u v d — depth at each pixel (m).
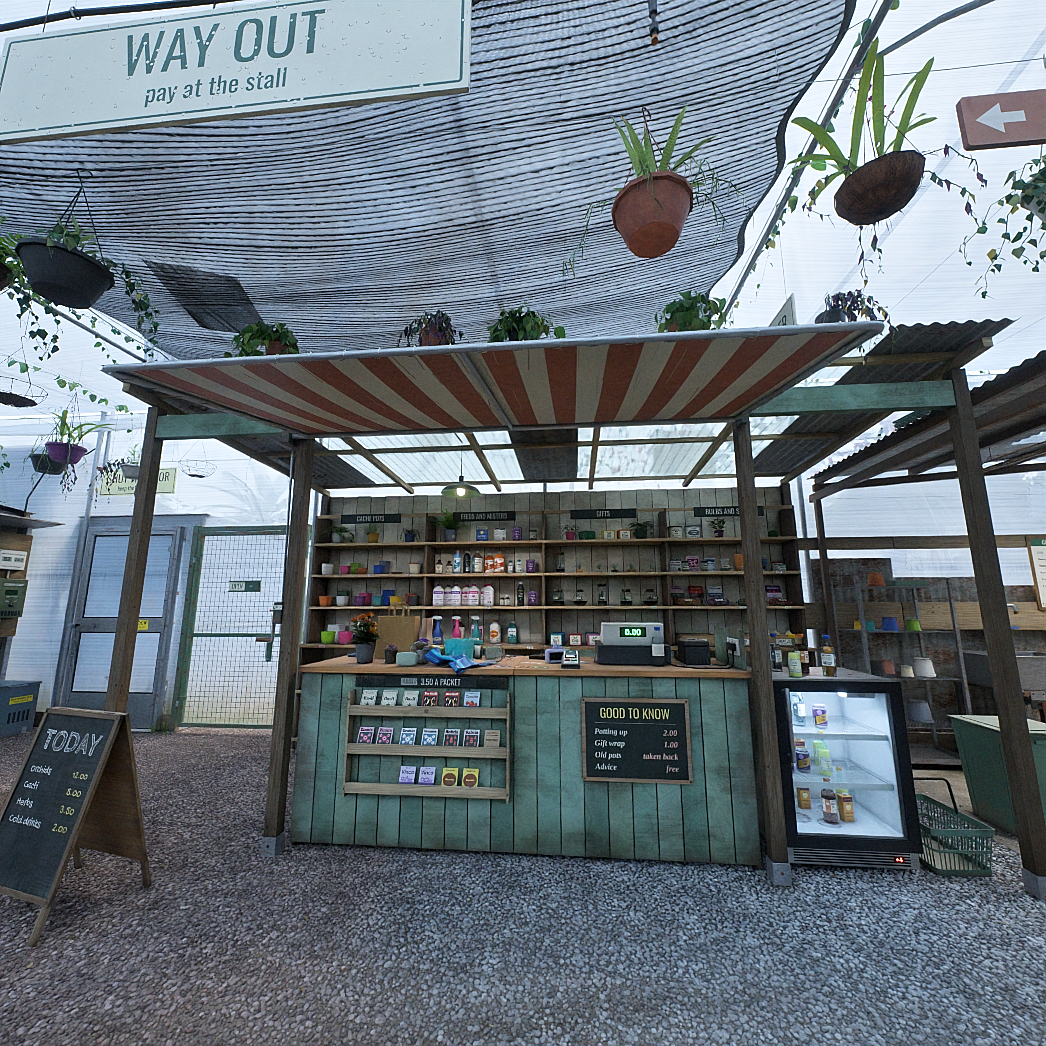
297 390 1.764
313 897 2.047
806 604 4.298
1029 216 1.741
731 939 1.785
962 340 2.390
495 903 2.004
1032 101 0.922
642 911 1.948
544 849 2.340
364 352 1.422
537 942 1.776
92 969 1.648
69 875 2.214
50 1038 1.386
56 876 1.830
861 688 2.319
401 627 3.005
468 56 1.120
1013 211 1.726
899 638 4.256
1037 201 1.465
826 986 1.567
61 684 4.945
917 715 3.786
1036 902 2.006
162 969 1.648
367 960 1.681
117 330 3.664
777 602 4.117
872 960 1.684
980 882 2.147
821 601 4.365
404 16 1.161
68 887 2.128
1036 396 2.296
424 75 1.123
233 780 3.419
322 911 1.958
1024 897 2.034
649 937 1.795
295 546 2.646
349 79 1.144
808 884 2.138
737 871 2.247
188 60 1.209
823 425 3.421
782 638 3.944
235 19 1.217
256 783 3.361
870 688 2.315
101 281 2.024
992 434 3.507
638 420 2.511
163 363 1.488
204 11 1.233
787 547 4.262
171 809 2.932
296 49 1.178
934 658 4.200
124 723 2.080
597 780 2.356
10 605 4.906
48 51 1.266
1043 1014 1.461
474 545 4.523
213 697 4.768
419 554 4.725
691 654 2.609
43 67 1.257
